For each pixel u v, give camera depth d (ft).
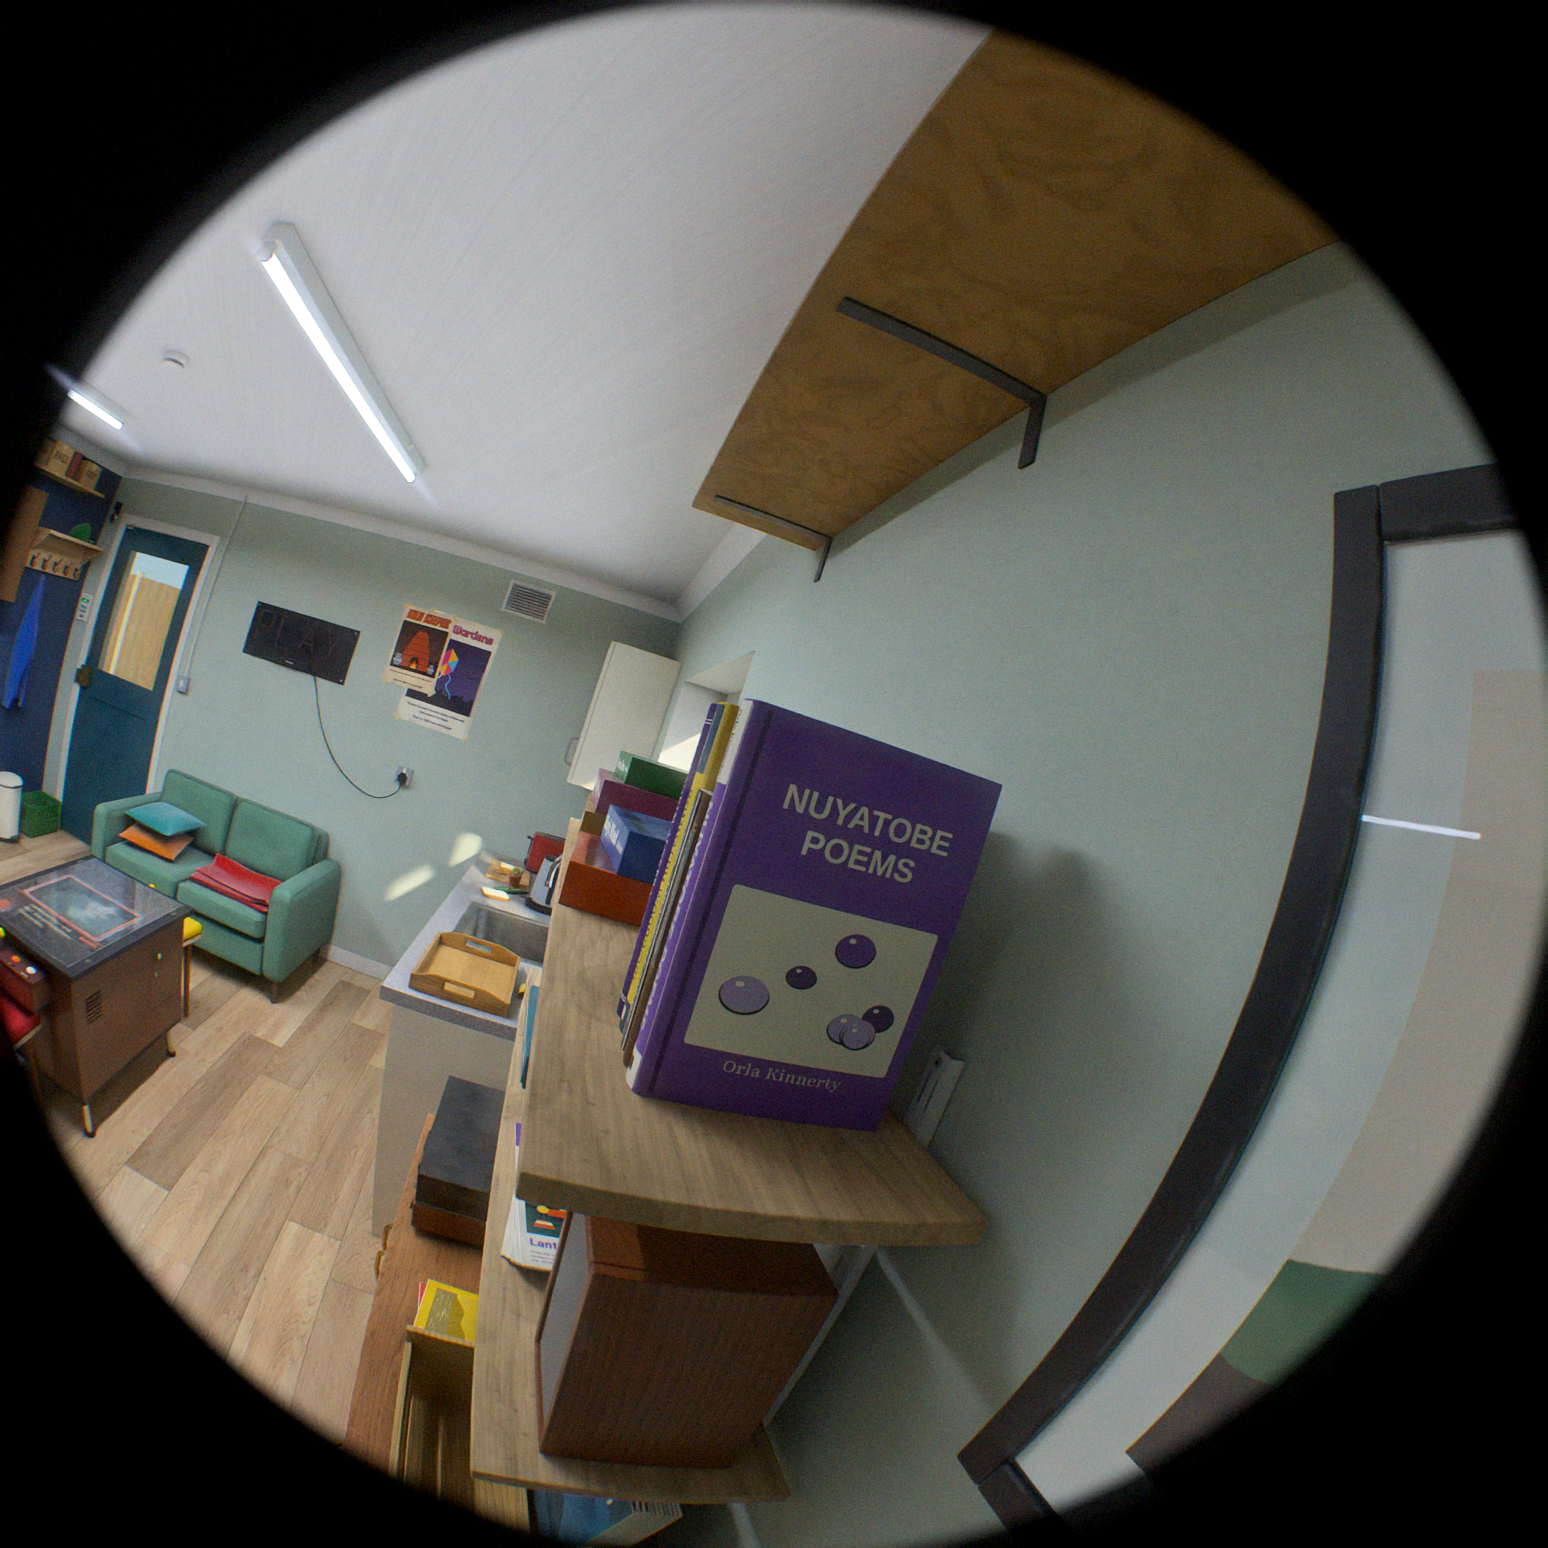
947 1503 0.753
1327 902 0.677
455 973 6.147
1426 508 0.571
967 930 1.627
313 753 11.106
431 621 11.451
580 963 1.970
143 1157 4.230
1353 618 0.712
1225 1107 0.718
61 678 9.303
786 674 4.045
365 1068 8.534
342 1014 9.710
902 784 1.361
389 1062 5.341
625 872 2.571
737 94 1.608
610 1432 1.089
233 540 10.297
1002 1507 0.588
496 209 2.504
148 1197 3.775
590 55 1.392
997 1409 0.842
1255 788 0.936
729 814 1.291
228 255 2.613
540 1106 1.116
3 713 7.346
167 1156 4.520
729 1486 1.102
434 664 11.529
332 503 10.281
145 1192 3.805
